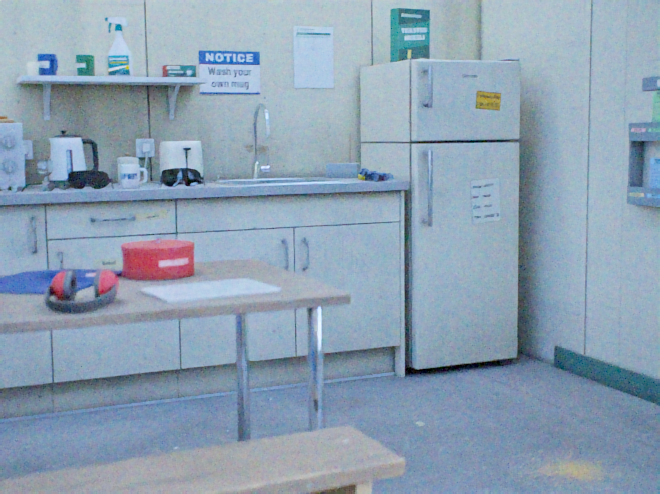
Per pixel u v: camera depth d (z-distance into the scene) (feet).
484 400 13.095
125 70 13.807
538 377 14.291
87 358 12.537
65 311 6.743
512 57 15.592
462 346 14.543
